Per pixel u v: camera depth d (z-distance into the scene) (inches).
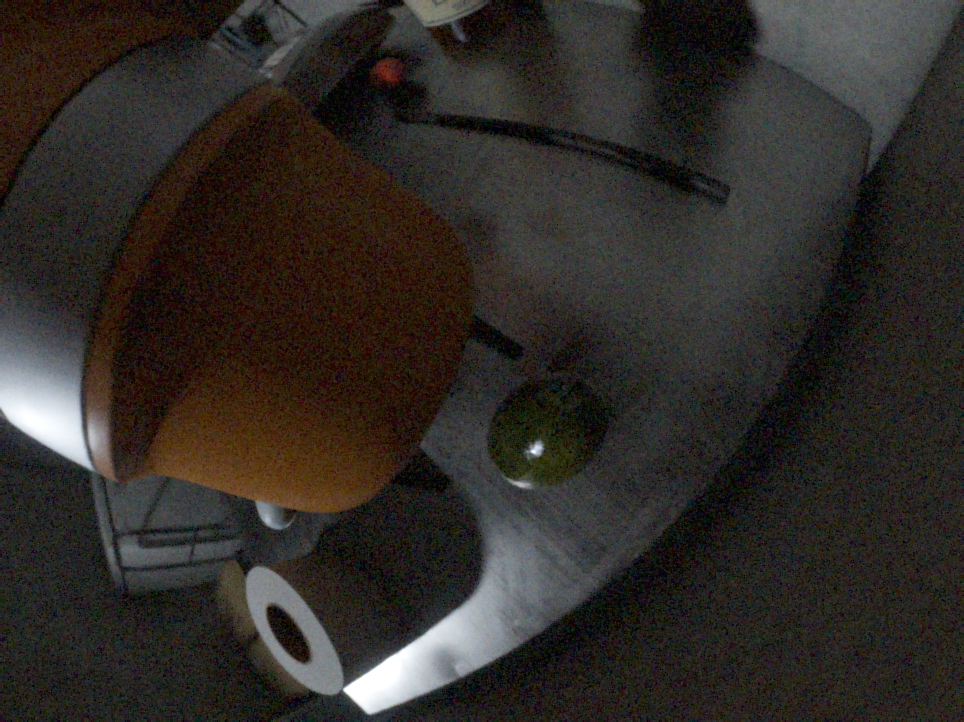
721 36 5.21
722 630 2.24
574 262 6.01
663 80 5.72
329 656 4.53
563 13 7.19
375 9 8.26
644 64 5.95
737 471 5.50
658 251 5.45
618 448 5.26
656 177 5.60
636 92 5.95
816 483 2.65
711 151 5.19
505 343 3.47
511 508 5.77
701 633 2.51
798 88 4.23
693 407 4.89
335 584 5.83
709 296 5.01
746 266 4.78
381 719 6.26
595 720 2.28
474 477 6.11
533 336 6.10
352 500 2.49
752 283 4.71
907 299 2.04
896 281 2.45
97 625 17.86
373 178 2.09
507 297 6.40
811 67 3.69
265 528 8.34
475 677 7.05
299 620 4.91
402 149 8.26
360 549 6.86
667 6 5.43
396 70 7.81
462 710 4.98
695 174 5.02
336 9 13.93
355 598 5.82
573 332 5.84
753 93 4.79
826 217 4.09
